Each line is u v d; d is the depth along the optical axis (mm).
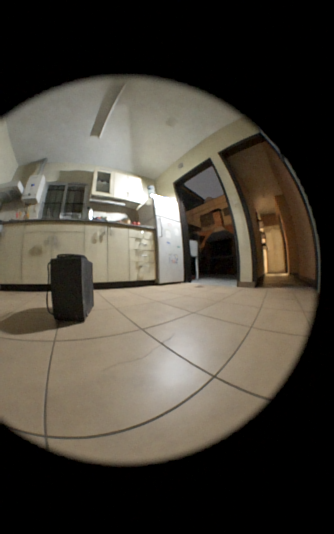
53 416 75
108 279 1571
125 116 865
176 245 1966
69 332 414
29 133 719
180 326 450
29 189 1409
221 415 50
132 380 196
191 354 259
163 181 2350
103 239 1552
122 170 2310
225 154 887
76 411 102
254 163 905
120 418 98
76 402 123
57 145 1274
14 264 1112
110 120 940
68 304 519
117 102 569
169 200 2065
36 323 444
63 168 1804
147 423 84
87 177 2012
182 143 1314
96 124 995
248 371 112
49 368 202
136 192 2064
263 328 230
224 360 189
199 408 88
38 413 68
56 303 514
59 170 1776
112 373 219
